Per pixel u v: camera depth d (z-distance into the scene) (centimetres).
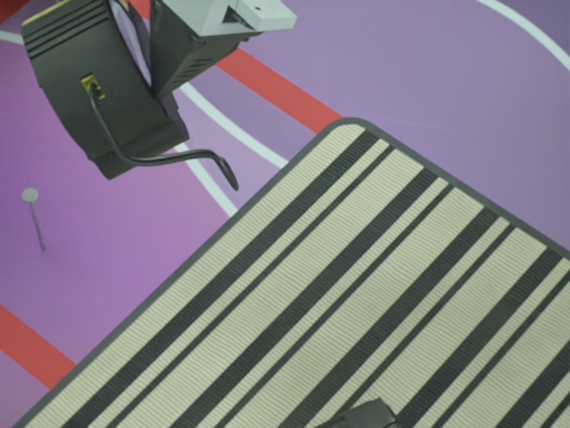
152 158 71.4
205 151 72.6
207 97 101.6
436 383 89.2
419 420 87.9
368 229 95.2
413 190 96.9
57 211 96.6
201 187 97.6
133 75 71.9
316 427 84.9
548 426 87.6
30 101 101.6
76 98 72.1
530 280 93.1
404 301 92.3
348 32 104.7
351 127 99.7
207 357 90.3
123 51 71.7
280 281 93.2
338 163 98.1
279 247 94.6
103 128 70.1
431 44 104.0
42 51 72.5
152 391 89.1
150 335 91.2
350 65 103.0
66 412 88.4
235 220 95.7
